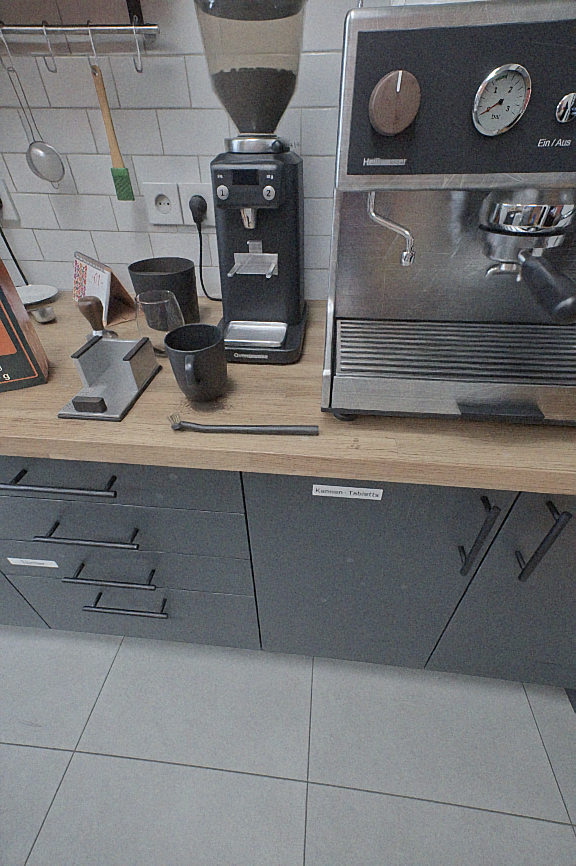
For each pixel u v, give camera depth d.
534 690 1.080
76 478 0.650
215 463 0.535
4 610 1.020
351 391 0.497
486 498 0.570
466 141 0.368
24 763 0.967
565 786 0.929
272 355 0.688
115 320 0.869
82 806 0.905
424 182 0.392
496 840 0.860
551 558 0.649
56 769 0.957
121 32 0.692
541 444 0.522
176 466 0.547
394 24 0.328
